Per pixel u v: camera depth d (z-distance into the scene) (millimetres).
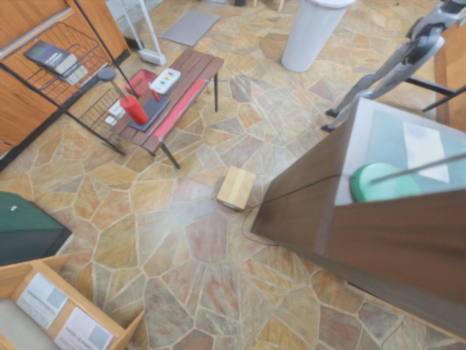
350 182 320
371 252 191
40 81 1174
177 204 1095
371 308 854
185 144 1277
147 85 1311
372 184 297
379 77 951
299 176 613
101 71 540
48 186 1169
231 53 1703
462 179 317
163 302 888
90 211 1091
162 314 868
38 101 1216
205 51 1727
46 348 643
